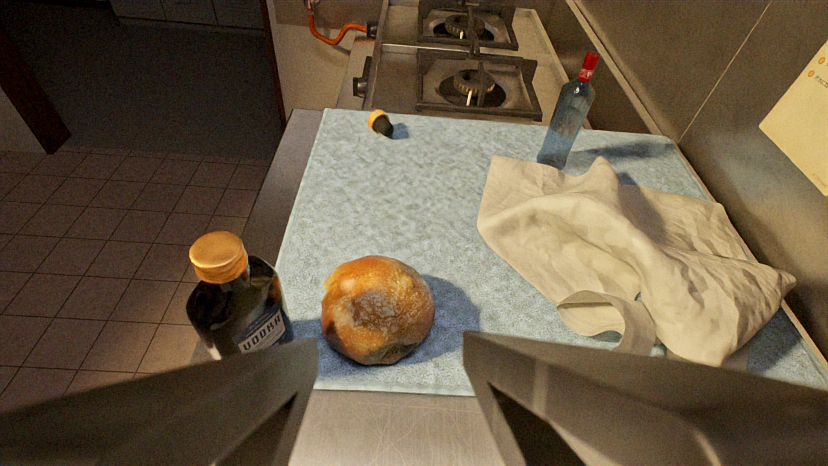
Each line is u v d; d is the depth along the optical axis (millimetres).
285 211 483
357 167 541
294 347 92
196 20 2484
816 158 445
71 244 1396
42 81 2038
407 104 795
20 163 1638
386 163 552
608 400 51
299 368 93
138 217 1500
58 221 1457
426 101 809
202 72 2221
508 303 417
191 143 1809
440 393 350
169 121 1903
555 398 64
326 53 1370
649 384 51
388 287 343
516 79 900
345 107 972
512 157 584
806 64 464
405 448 322
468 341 107
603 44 947
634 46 817
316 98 1490
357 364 361
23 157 1662
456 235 474
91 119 1866
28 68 1552
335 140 577
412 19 1080
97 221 1472
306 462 310
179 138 1826
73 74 2104
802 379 386
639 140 639
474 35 871
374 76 823
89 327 1204
